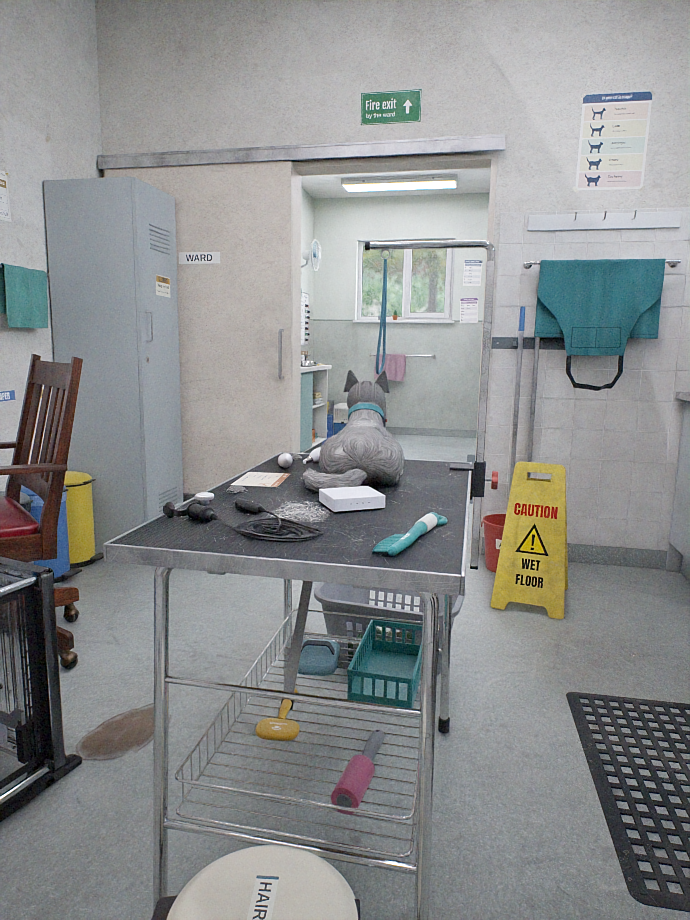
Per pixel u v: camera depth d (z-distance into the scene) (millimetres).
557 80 2923
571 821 1465
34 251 2972
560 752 1716
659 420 3065
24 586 1397
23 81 2845
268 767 1635
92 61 3327
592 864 1343
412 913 1219
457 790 1561
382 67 3074
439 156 3082
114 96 3382
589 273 2951
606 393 3095
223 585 2872
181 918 786
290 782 1580
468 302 7561
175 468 3438
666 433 3067
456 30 2978
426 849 998
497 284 3119
